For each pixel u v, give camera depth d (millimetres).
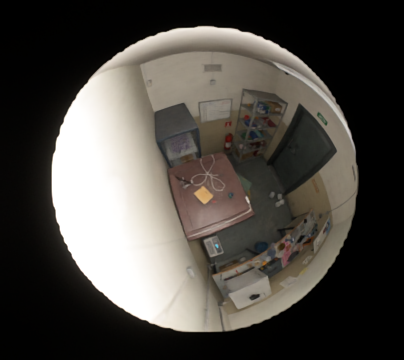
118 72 172
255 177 2790
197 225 969
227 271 1192
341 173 553
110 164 254
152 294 143
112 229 180
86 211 109
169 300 175
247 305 509
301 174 1860
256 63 797
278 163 2623
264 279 712
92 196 145
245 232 2235
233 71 1008
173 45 172
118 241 180
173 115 1198
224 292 995
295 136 1686
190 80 1062
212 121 1921
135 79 483
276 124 1975
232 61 814
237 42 121
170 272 344
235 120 2048
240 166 2939
